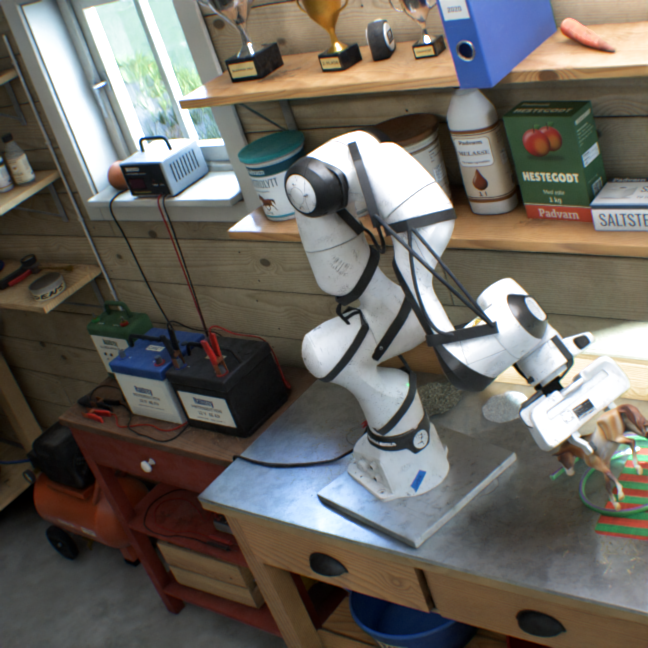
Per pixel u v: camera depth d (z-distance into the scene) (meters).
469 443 2.092
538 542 1.804
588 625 1.718
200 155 2.612
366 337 1.853
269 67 2.031
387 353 1.876
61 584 3.540
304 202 1.683
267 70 2.026
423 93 1.989
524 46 1.619
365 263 1.826
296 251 2.476
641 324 1.984
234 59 2.025
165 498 3.099
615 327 2.028
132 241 2.864
